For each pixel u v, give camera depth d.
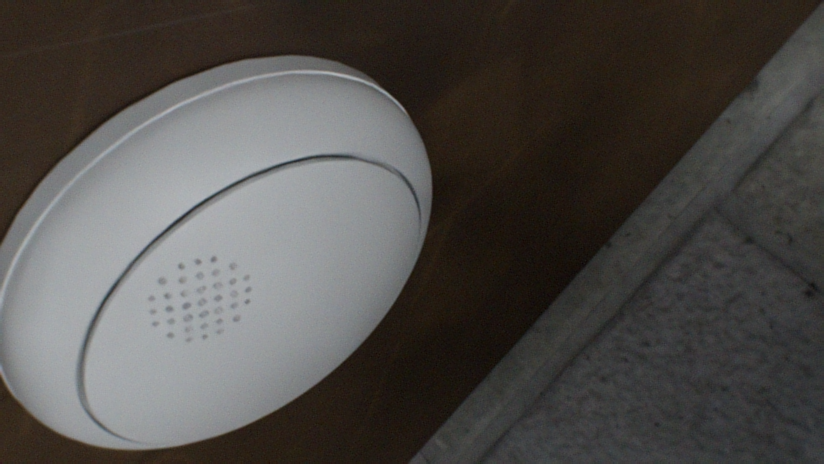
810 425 0.378
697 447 0.400
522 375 0.451
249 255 0.203
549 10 0.269
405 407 0.405
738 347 0.399
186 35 0.191
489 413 0.457
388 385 0.377
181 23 0.188
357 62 0.230
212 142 0.190
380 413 0.391
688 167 0.429
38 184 0.192
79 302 0.191
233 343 0.216
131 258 0.189
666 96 0.360
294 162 0.207
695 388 0.405
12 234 0.192
